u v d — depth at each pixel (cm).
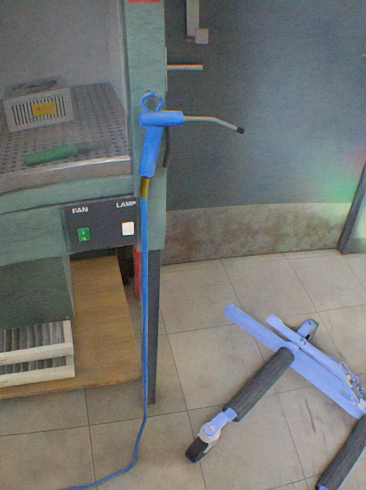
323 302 154.8
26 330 130.1
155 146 54.3
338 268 166.8
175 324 153.3
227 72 104.3
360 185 141.2
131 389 137.5
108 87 97.8
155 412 131.4
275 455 117.7
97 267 152.7
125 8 39.5
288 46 95.5
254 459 117.8
